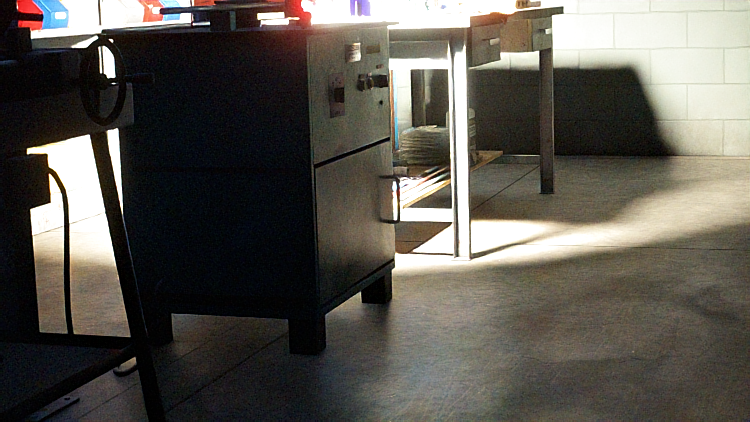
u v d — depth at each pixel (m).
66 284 3.509
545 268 4.766
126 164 3.791
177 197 3.759
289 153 3.636
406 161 5.846
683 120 7.700
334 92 3.784
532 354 3.655
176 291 3.806
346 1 4.903
